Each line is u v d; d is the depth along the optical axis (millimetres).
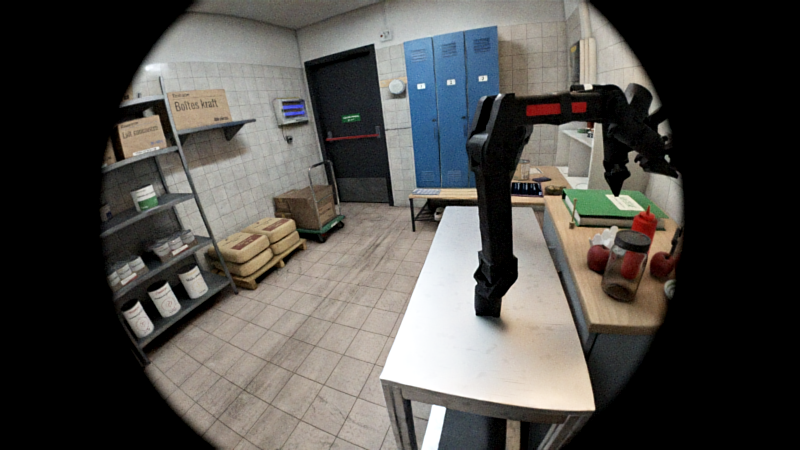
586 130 1439
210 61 2225
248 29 2560
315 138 3785
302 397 1247
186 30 1926
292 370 1409
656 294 487
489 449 745
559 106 397
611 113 407
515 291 614
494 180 434
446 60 2318
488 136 394
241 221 2716
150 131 1479
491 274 507
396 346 512
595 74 1553
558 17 2159
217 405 1198
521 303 574
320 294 2053
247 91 2663
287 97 3218
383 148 3448
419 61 2410
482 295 537
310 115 3652
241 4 2144
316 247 2831
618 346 469
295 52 3266
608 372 501
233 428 1078
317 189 3173
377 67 3045
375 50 2968
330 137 3771
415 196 2703
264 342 1625
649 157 431
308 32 3166
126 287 1349
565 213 938
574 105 399
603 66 1410
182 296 1903
